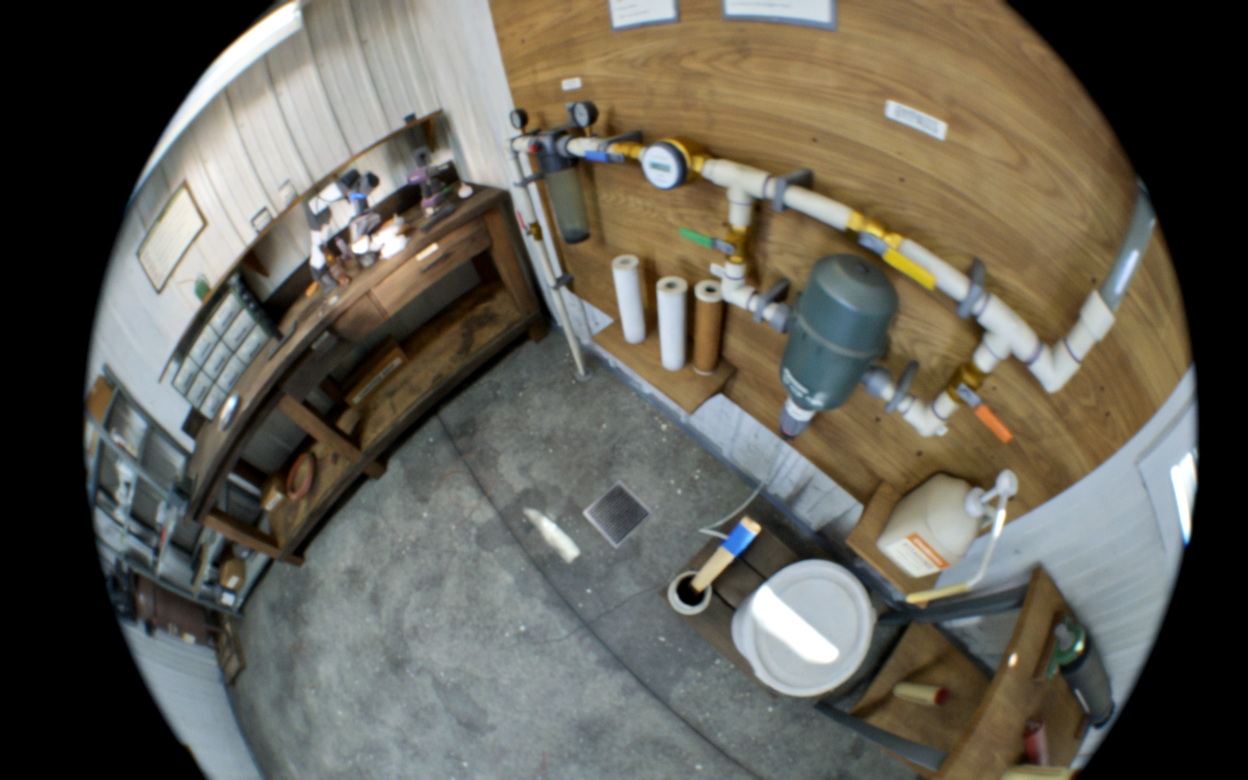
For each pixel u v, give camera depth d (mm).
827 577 670
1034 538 369
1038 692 179
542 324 1790
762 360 786
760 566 1031
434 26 520
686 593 945
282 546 1104
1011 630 483
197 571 642
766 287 627
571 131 658
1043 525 338
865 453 691
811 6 155
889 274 403
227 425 654
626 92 473
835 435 742
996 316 232
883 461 655
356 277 956
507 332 1640
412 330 1780
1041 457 294
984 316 246
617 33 353
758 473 1251
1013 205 171
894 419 566
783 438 755
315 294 1006
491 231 1235
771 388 828
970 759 180
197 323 570
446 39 560
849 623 606
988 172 174
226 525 742
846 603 631
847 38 172
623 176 676
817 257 490
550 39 426
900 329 446
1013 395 312
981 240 244
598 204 819
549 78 539
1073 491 253
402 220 1118
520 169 809
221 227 481
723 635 932
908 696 577
